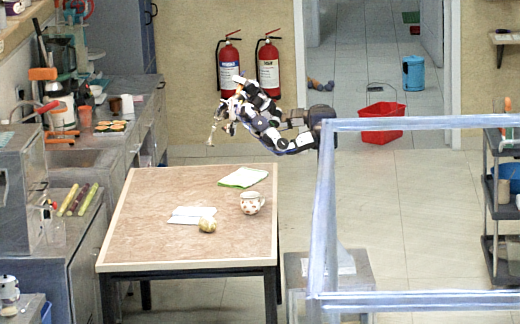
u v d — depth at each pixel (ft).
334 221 11.731
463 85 29.953
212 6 29.772
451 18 29.548
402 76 35.913
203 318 22.097
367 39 42.353
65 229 19.055
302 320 20.876
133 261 17.895
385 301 7.760
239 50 30.044
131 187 20.969
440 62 38.073
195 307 22.551
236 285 23.389
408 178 28.663
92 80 26.155
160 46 30.136
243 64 30.138
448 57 30.195
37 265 18.117
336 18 45.846
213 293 23.093
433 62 38.901
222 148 30.790
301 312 22.133
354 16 46.030
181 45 30.096
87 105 23.988
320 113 19.074
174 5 29.822
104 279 17.967
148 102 25.127
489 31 29.535
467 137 30.322
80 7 25.777
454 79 29.897
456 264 23.824
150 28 29.520
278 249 22.165
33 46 24.180
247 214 19.484
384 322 21.590
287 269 19.969
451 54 29.818
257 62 29.739
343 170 29.422
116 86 26.365
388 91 35.893
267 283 17.912
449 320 21.541
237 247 18.209
